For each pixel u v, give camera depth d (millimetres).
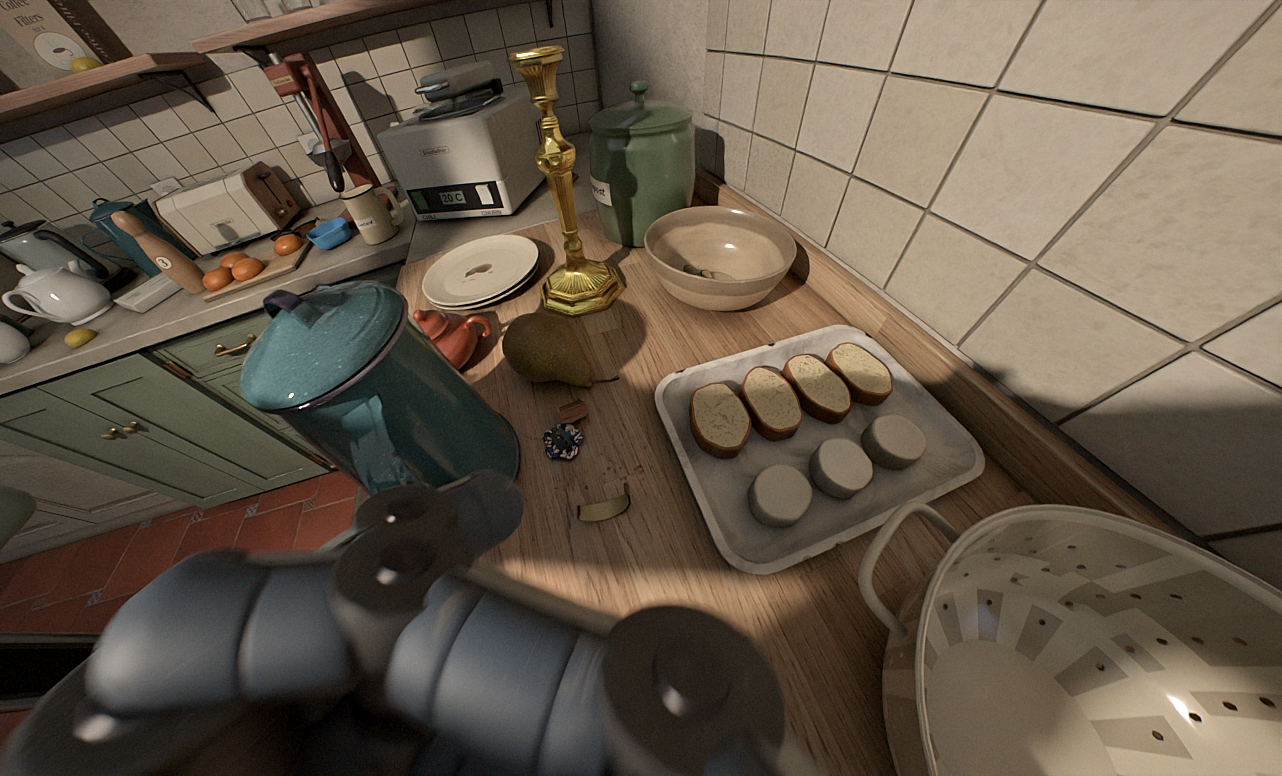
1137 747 142
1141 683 151
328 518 1237
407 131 607
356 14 680
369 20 799
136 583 1103
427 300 545
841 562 245
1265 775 116
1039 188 210
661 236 470
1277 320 134
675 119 427
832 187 390
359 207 684
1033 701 166
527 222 708
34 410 699
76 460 840
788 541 259
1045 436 237
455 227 744
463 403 260
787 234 407
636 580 258
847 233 392
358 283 209
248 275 702
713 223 484
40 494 986
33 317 830
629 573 262
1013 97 207
